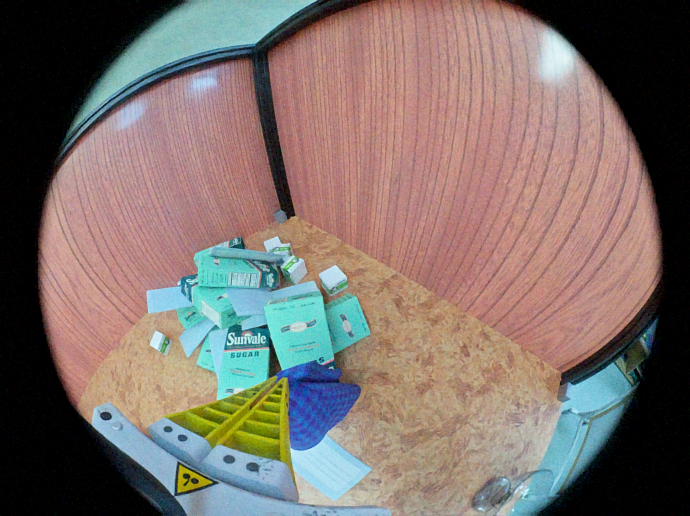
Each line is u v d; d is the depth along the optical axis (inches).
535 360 10.94
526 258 9.31
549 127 4.11
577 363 6.97
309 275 20.29
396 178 13.71
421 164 11.57
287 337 10.28
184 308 12.28
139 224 12.39
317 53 9.42
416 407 10.73
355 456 8.45
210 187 18.27
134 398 7.52
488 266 12.02
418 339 14.65
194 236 19.34
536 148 5.50
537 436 5.61
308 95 13.39
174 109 9.37
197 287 11.74
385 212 16.62
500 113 5.86
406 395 11.49
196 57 6.19
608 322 3.97
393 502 5.31
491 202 9.53
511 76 3.77
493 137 7.10
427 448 8.31
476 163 8.85
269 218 27.62
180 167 13.96
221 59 8.82
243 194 22.37
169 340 13.45
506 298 11.93
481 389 10.71
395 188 14.35
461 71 5.54
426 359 13.34
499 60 3.48
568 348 7.89
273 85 14.78
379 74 8.67
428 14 3.21
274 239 22.48
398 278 19.47
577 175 4.14
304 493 6.02
